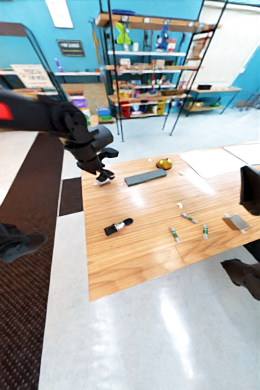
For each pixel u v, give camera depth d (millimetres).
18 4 1546
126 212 358
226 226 329
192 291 814
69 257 951
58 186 1491
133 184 430
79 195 1392
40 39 1844
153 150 2122
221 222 337
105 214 353
